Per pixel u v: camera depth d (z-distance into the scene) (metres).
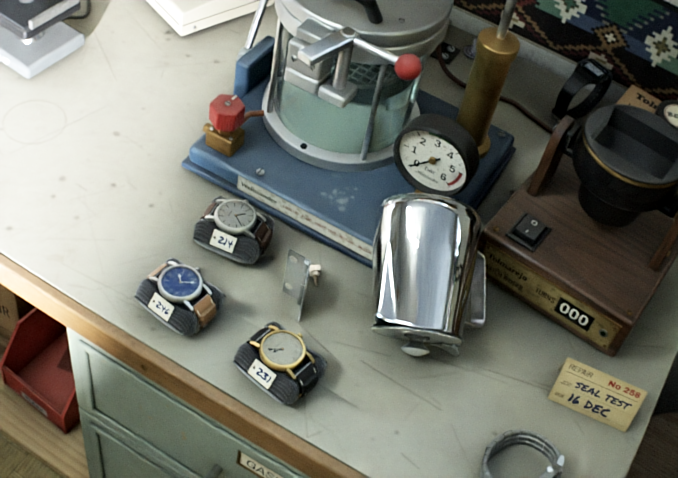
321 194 0.893
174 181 0.919
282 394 0.755
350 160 0.910
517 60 1.123
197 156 0.911
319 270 0.861
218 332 0.813
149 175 0.919
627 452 0.790
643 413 0.818
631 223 0.851
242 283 0.851
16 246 0.841
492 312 0.869
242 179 0.897
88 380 0.884
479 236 0.799
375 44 0.801
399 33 0.798
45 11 0.949
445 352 0.833
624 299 0.821
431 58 1.101
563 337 0.861
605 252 0.855
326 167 0.914
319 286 0.861
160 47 1.047
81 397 0.930
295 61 0.808
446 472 0.756
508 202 0.879
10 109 0.953
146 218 0.884
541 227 0.855
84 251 0.848
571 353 0.851
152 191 0.907
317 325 0.833
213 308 0.795
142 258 0.853
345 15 0.800
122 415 0.904
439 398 0.801
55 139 0.934
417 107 0.974
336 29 0.795
